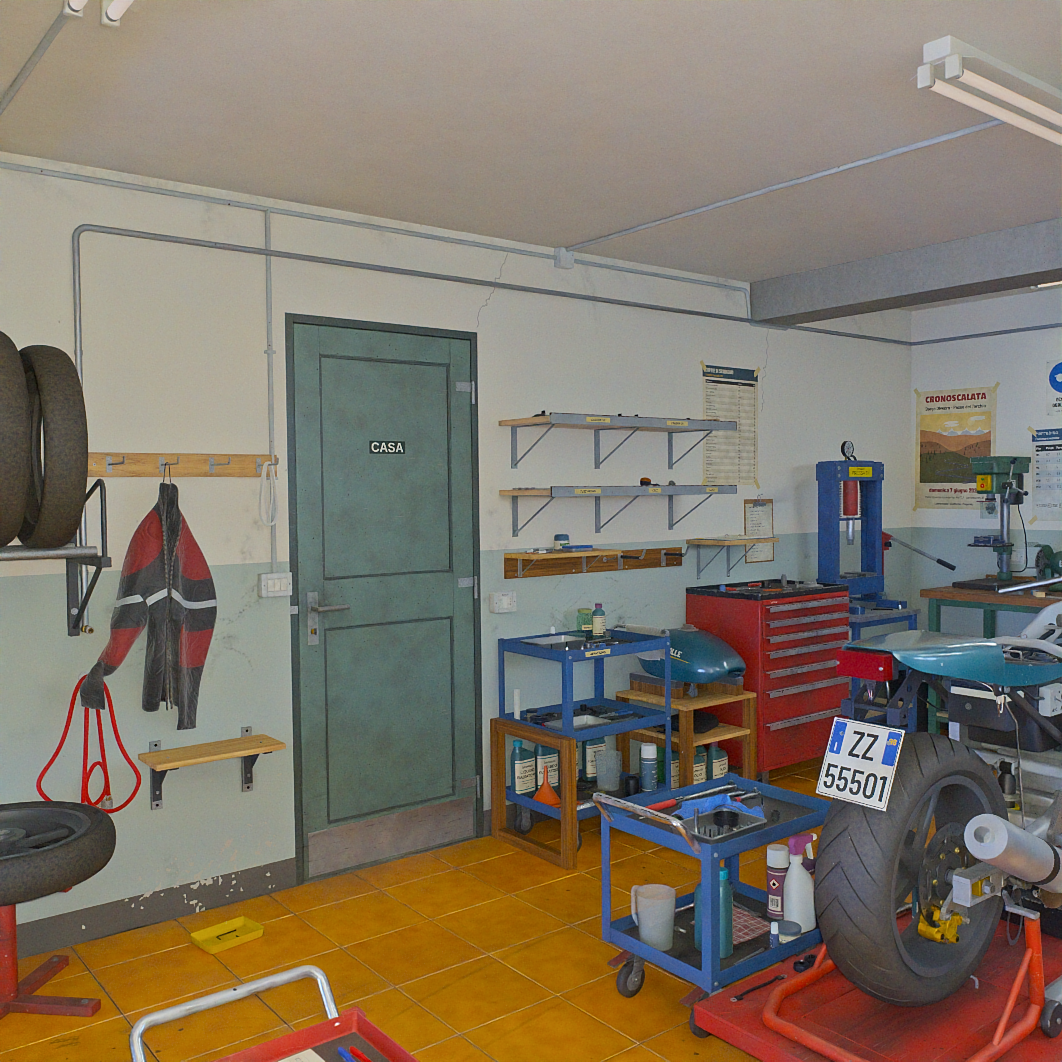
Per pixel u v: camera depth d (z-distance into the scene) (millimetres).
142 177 3379
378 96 2727
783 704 4750
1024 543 5673
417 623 4085
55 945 3257
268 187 3526
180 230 3460
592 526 4629
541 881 3789
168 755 3367
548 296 4446
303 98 2734
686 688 4757
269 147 3118
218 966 3131
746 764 4638
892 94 2750
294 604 3744
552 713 4388
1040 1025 2289
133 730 3396
